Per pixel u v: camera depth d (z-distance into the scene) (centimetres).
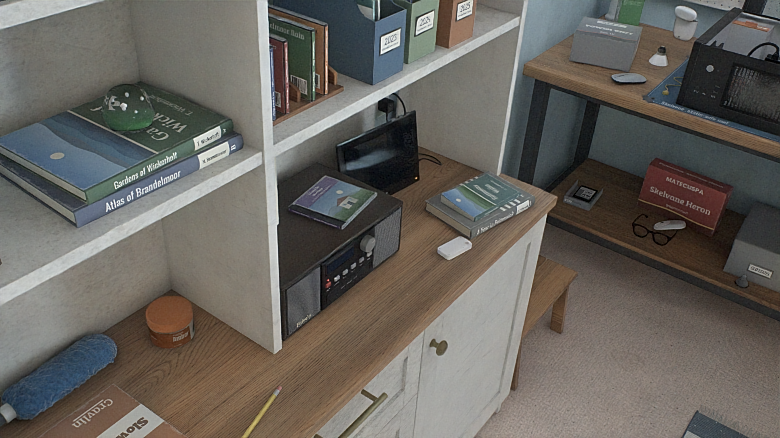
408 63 138.4
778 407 235.3
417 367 152.9
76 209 91.0
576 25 277.2
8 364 121.2
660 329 262.3
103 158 97.2
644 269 290.2
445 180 185.1
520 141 275.9
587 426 225.0
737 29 233.0
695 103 219.9
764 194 285.0
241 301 132.2
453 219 166.9
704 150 291.7
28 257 86.8
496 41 170.3
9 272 84.4
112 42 114.0
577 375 242.1
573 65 244.3
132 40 116.8
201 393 125.2
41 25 103.6
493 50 171.8
